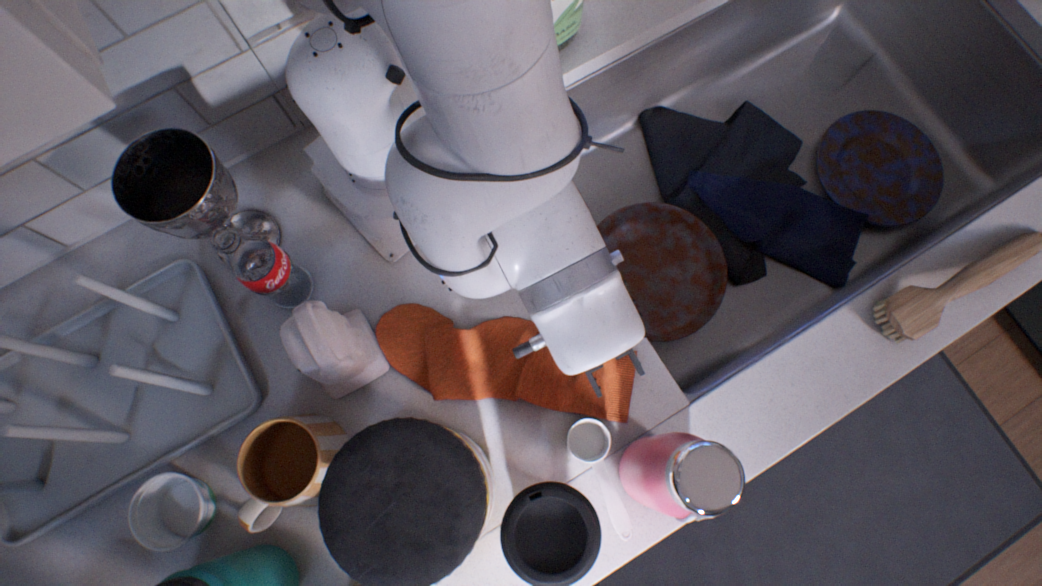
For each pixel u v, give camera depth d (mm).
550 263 441
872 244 957
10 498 636
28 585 619
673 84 974
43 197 626
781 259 940
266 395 669
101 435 609
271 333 687
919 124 1011
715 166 978
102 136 602
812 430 659
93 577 621
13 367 672
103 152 620
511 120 308
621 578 1453
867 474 1513
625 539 601
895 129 994
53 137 191
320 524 484
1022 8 803
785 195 956
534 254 443
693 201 967
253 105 679
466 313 693
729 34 925
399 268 707
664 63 892
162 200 606
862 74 1036
